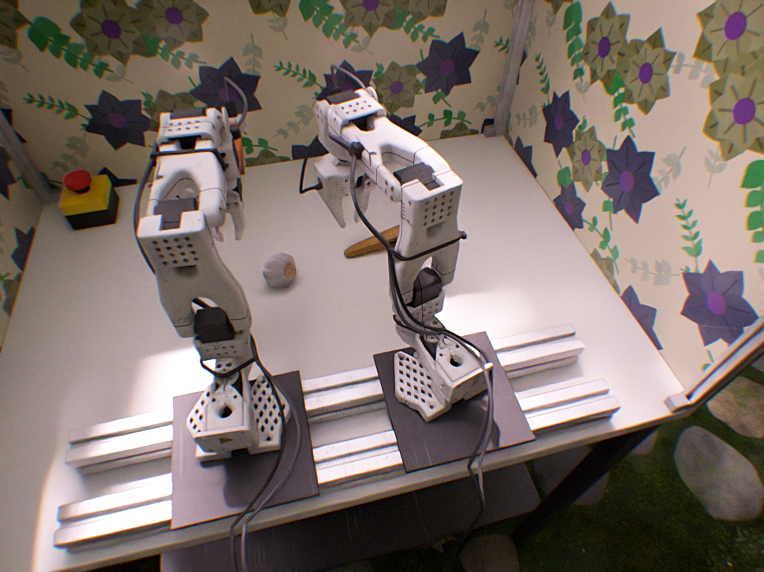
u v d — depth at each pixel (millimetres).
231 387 473
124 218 804
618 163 648
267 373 491
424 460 501
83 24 652
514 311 682
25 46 653
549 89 773
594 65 656
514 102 892
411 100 870
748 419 1444
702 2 475
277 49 744
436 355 501
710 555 1207
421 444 512
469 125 943
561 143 770
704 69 490
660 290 615
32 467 538
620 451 704
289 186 856
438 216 412
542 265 737
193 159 427
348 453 512
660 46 539
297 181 865
